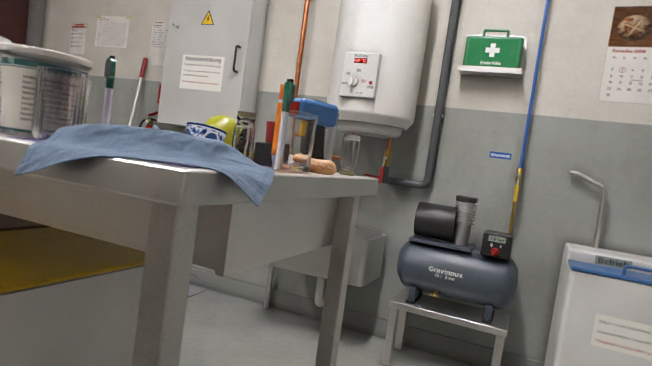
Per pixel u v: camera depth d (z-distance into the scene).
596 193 2.227
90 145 0.627
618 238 2.193
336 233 1.118
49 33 3.604
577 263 1.939
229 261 0.736
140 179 0.530
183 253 0.569
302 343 2.380
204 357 2.077
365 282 2.287
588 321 1.829
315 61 2.771
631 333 1.776
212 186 0.551
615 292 1.795
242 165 0.715
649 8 2.152
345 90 2.211
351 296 2.684
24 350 0.843
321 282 2.477
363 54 2.178
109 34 3.374
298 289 2.809
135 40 3.284
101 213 0.834
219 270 0.729
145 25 3.251
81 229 0.852
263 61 2.902
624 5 2.188
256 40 2.828
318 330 2.586
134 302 1.069
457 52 2.467
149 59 3.235
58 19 3.568
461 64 2.459
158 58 3.206
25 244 1.070
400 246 2.577
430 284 2.217
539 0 2.321
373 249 2.329
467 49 2.358
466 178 2.448
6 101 0.723
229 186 0.582
